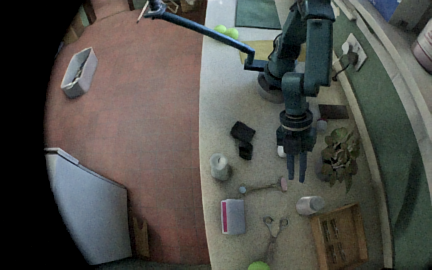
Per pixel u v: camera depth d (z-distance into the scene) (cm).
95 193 79.7
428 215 36.7
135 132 148.0
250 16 93.9
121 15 219.6
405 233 44.8
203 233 124.7
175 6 235.1
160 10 40.9
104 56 179.1
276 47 55.2
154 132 151.3
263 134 66.0
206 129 63.7
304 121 37.0
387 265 47.6
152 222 120.3
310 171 62.8
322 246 47.1
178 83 175.5
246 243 50.3
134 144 143.4
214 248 48.1
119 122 148.7
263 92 69.0
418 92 25.3
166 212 126.2
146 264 94.8
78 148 128.1
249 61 65.0
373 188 63.0
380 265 49.6
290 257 49.8
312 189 60.2
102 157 131.8
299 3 32.3
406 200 47.4
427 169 39.9
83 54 155.3
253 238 51.2
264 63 67.8
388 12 32.8
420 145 43.1
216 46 80.8
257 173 60.0
